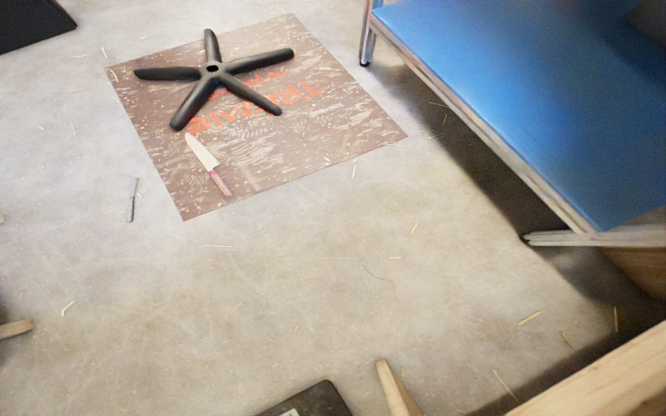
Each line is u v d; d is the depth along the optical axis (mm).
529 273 675
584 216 495
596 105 577
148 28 991
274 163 788
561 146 542
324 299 659
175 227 726
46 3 890
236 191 759
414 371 604
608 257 683
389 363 610
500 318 640
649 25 634
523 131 556
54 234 722
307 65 919
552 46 637
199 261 693
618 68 612
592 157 533
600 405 366
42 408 586
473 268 681
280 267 686
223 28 987
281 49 891
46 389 598
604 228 483
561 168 525
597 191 508
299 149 804
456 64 620
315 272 681
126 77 908
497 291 661
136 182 768
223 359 616
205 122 841
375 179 770
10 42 928
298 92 878
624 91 589
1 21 869
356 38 964
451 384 595
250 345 625
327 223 726
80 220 735
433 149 802
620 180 515
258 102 824
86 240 715
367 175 774
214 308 654
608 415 349
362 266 685
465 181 765
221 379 602
